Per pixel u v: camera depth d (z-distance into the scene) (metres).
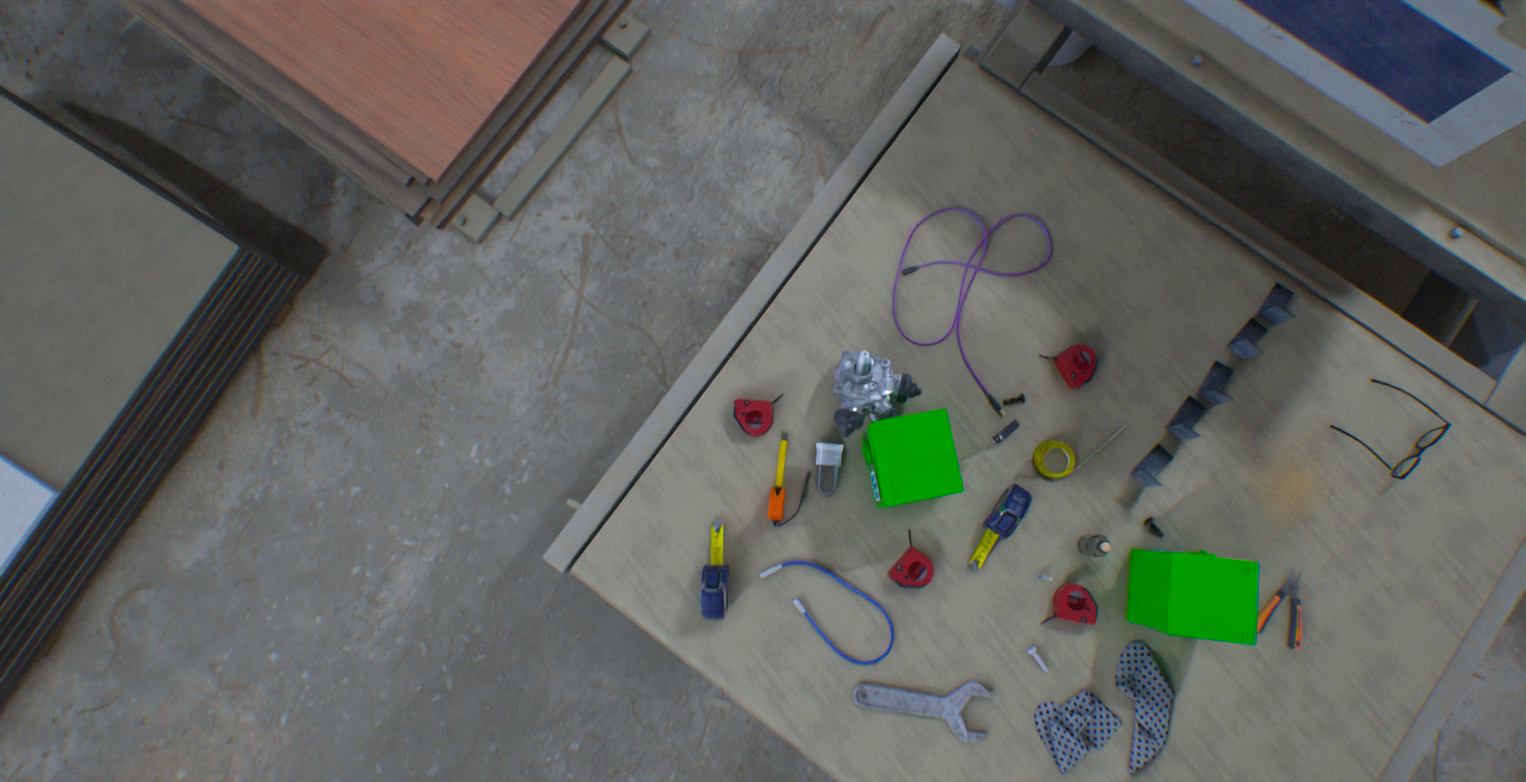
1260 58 1.812
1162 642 1.645
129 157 2.738
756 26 2.794
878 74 2.769
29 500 2.159
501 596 2.539
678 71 2.773
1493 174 1.774
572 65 2.299
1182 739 1.619
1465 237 1.773
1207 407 1.709
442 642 2.521
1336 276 1.847
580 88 2.766
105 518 2.367
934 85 1.853
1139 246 1.756
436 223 2.229
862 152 1.806
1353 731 1.620
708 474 1.693
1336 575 1.661
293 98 2.203
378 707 2.495
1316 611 1.652
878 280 1.748
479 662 2.512
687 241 2.692
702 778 2.464
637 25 2.759
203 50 2.261
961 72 1.812
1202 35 1.820
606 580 1.665
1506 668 2.499
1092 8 1.849
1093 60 2.773
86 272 2.262
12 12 2.811
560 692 2.499
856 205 1.771
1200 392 1.710
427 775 2.468
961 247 1.757
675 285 2.672
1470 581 1.659
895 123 1.815
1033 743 1.619
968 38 2.786
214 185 2.723
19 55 2.789
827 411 1.710
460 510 2.575
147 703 2.499
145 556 2.559
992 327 1.733
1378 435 1.700
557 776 2.466
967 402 1.712
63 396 2.215
